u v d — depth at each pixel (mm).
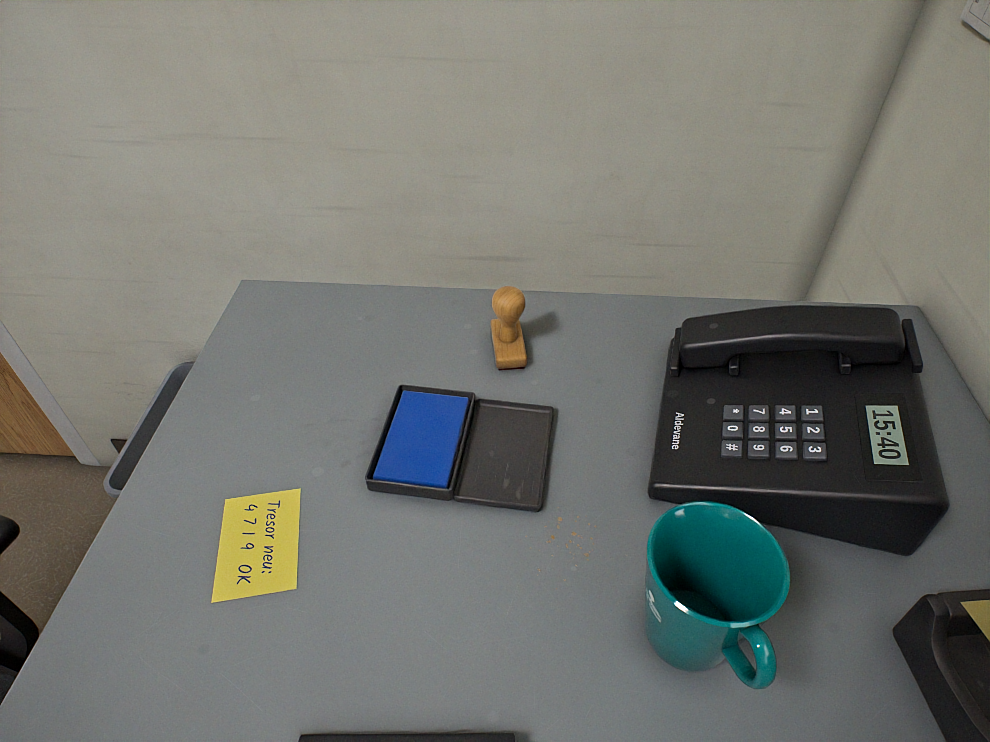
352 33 804
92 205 999
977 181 637
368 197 959
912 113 755
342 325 699
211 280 1086
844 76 802
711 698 433
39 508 1396
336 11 788
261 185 957
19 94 885
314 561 504
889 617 472
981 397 618
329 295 735
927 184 719
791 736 417
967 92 658
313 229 1004
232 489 551
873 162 839
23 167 962
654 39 787
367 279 1063
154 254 1056
